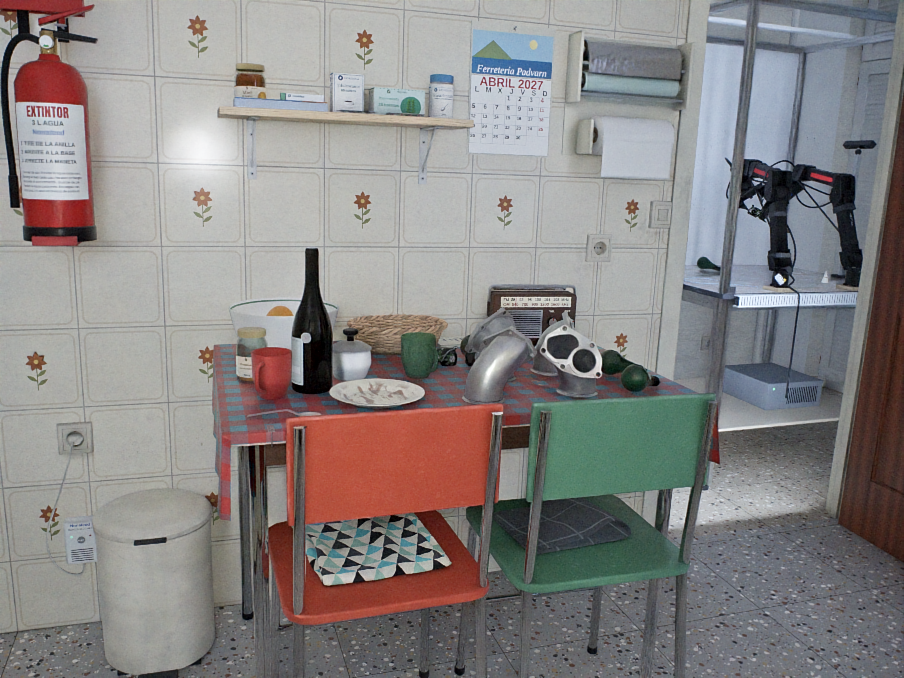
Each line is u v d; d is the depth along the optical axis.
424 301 2.153
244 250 1.976
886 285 2.580
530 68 2.097
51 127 1.635
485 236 2.167
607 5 2.128
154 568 1.786
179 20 1.816
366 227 2.059
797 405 3.438
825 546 2.654
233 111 1.738
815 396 3.462
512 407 1.559
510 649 2.022
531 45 2.084
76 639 1.987
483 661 1.481
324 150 1.983
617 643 2.064
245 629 2.064
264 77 1.859
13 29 1.717
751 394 3.464
